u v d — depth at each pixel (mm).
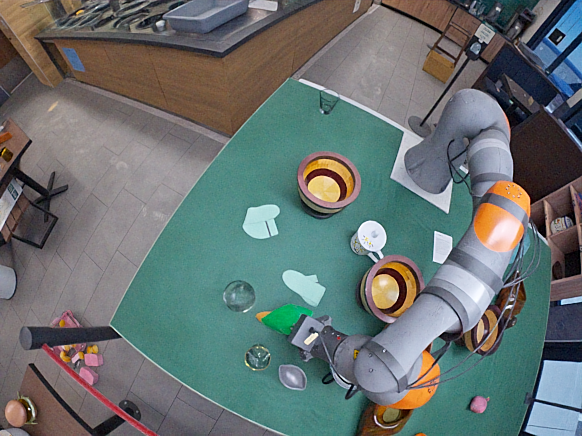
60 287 1236
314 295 683
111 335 754
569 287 961
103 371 1088
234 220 760
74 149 1672
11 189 1003
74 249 1360
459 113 557
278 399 575
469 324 305
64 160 1619
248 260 720
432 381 290
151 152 1715
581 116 1308
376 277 664
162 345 595
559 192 1258
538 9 1852
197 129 1827
